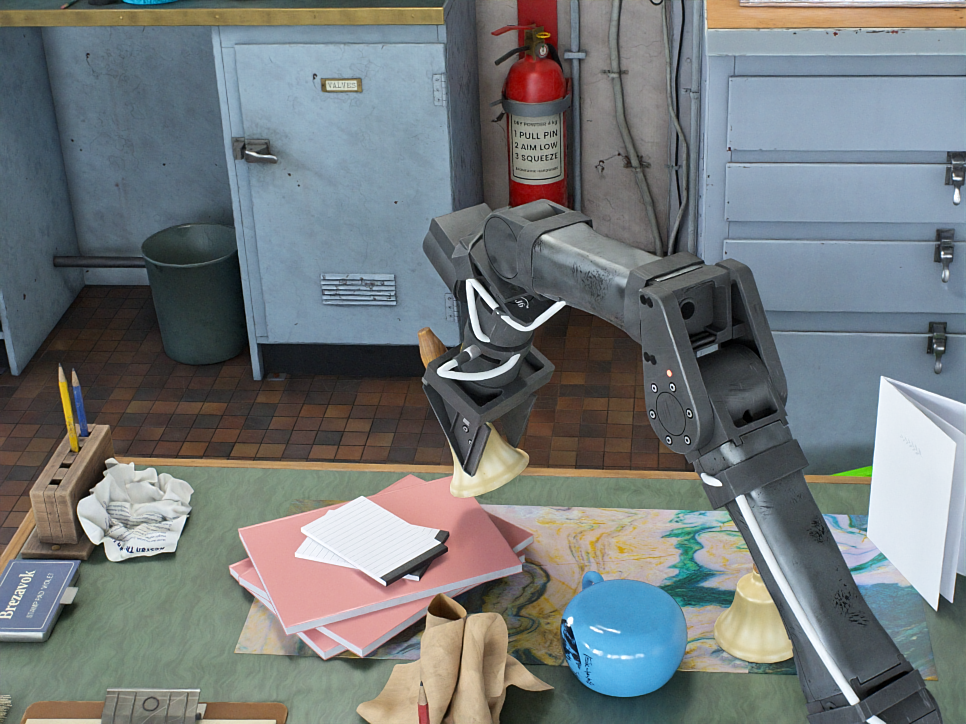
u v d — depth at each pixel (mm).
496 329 1413
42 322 3878
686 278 1191
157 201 4023
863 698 1129
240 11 3240
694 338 1210
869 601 1496
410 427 3475
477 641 1344
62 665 1462
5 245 3656
